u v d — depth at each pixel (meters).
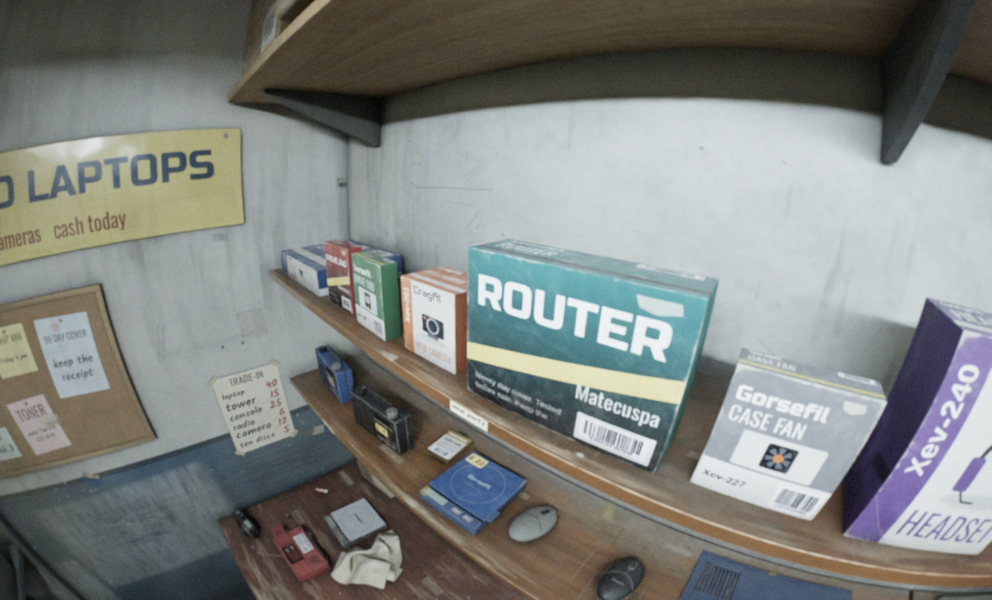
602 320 0.303
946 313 0.140
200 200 0.716
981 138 0.167
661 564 0.443
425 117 0.763
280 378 0.966
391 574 0.743
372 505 1.017
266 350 0.926
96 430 0.509
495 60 0.545
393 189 0.884
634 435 0.299
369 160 0.940
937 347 0.142
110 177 0.525
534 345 0.355
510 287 0.361
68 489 0.401
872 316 0.307
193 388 0.757
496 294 0.374
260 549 0.734
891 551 0.121
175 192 0.662
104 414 0.535
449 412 0.902
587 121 0.527
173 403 0.709
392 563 0.797
